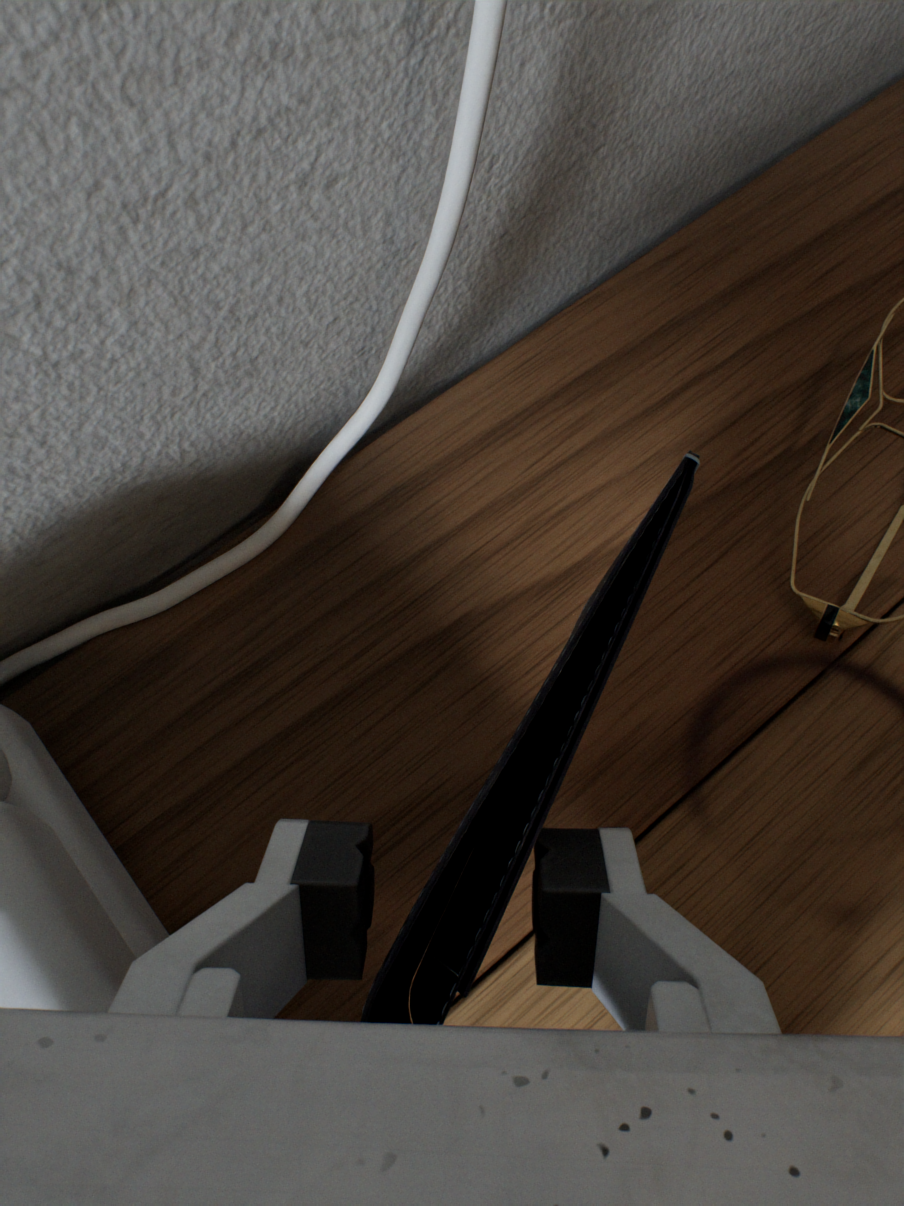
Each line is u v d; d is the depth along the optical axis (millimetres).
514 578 267
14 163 152
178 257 192
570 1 211
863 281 307
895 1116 79
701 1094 81
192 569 270
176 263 193
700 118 290
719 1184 74
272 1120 79
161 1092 81
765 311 302
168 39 154
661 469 280
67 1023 89
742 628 261
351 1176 74
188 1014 99
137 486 242
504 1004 225
